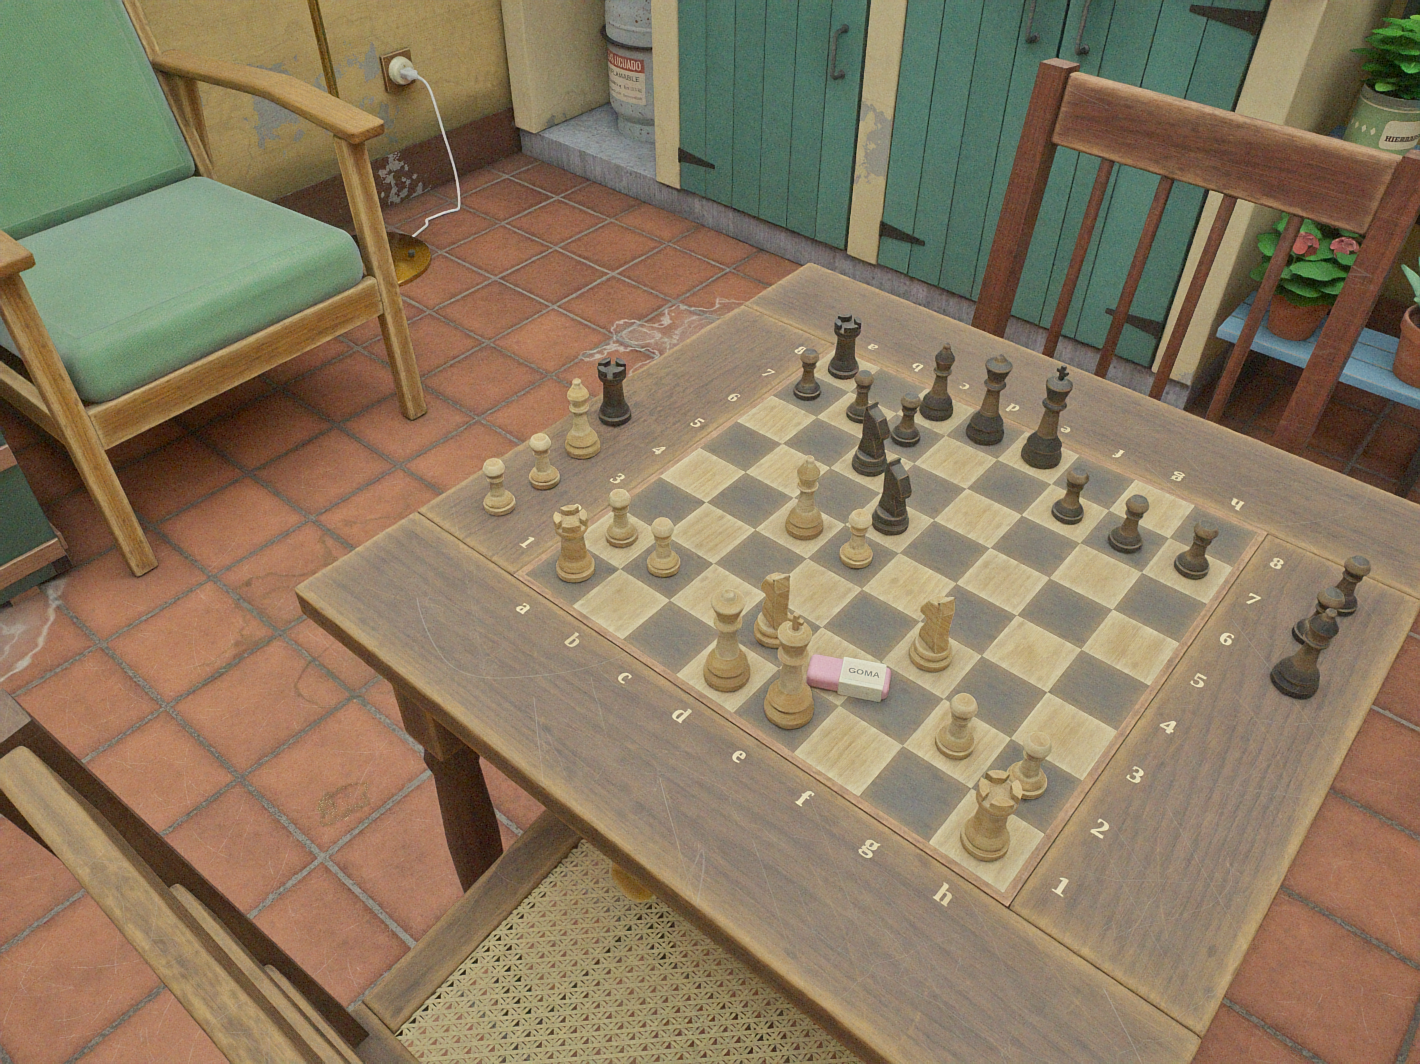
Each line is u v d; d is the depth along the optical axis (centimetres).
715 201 279.1
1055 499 92.0
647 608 82.5
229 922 68.0
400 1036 87.0
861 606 82.8
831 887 65.6
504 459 95.6
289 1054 40.6
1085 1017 60.0
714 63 254.2
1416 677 174.7
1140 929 63.7
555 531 82.1
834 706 75.7
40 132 198.4
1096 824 68.9
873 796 70.4
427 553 86.8
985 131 219.0
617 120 316.4
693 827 68.6
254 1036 41.1
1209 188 109.8
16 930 142.3
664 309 255.9
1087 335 227.7
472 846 105.1
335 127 182.7
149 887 45.7
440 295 260.1
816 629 81.0
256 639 179.6
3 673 174.1
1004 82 211.1
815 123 244.5
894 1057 58.4
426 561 86.1
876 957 62.4
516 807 156.3
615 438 97.8
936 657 77.2
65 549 195.2
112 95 206.2
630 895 74.1
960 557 86.7
